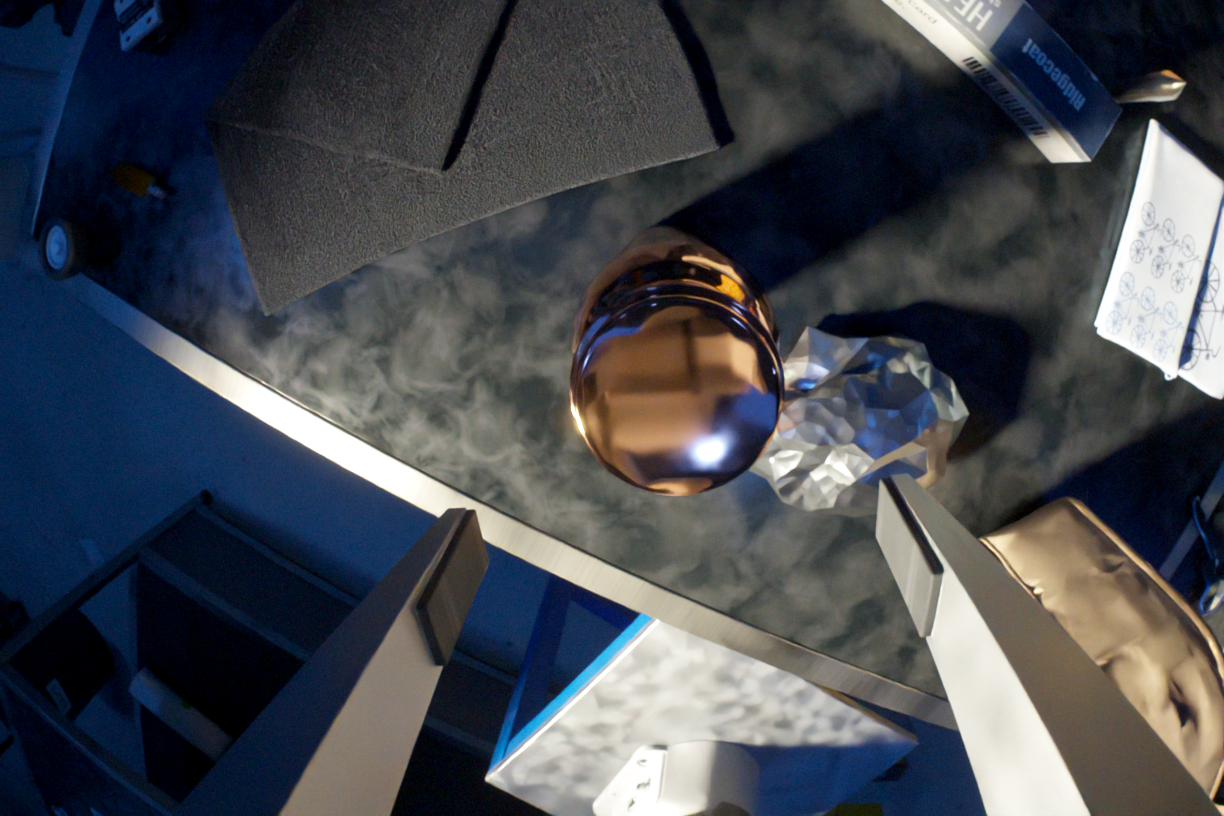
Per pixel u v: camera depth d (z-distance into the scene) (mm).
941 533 95
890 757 687
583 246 429
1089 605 301
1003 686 65
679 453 175
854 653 508
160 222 446
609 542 493
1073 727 51
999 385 429
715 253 220
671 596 503
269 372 476
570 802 747
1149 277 375
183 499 1507
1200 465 427
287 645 1224
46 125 423
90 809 817
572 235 427
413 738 90
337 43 387
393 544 1470
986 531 465
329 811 63
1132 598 282
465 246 435
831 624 500
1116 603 287
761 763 699
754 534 481
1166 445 426
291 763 62
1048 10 337
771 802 722
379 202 426
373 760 77
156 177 431
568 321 445
